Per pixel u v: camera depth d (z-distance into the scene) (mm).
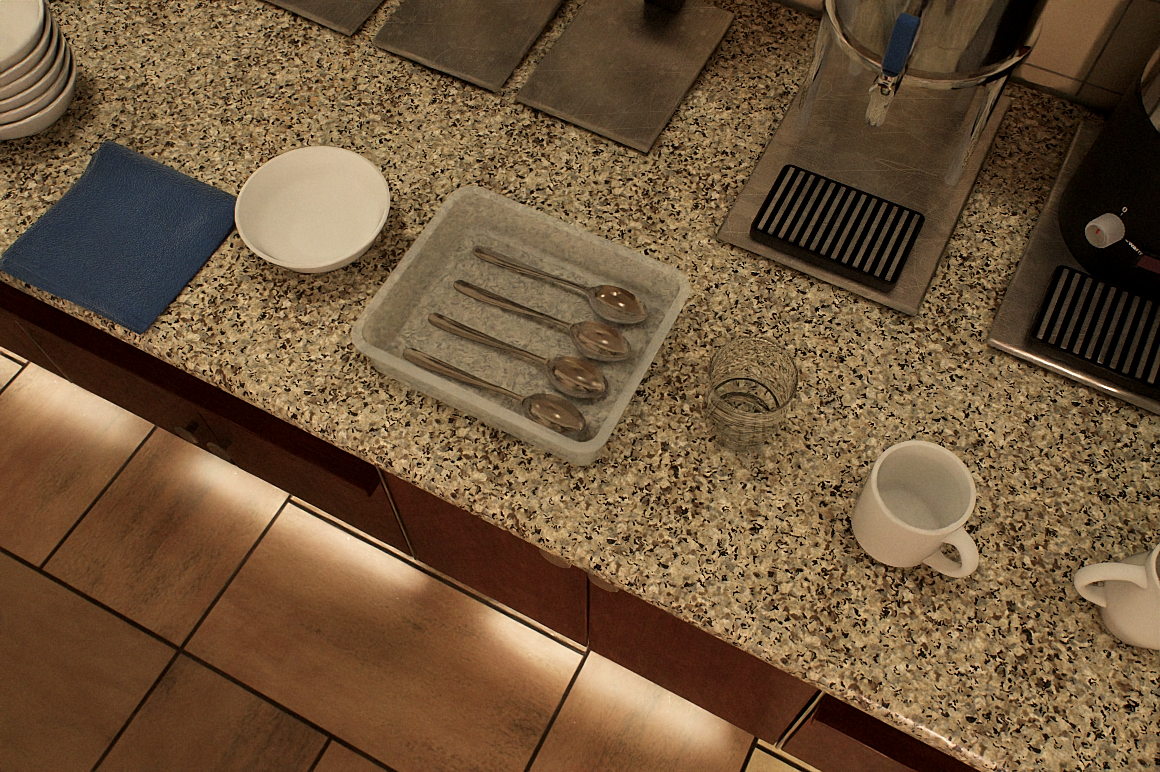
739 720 1511
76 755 1695
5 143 1138
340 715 1721
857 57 941
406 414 976
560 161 1125
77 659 1769
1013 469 947
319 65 1195
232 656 1769
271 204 1061
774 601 888
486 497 937
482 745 1697
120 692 1742
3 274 1066
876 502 835
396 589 1824
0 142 1139
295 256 1040
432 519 1443
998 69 926
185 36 1217
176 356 1016
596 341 1006
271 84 1181
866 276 1007
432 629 1789
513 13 1212
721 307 1033
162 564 1849
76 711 1728
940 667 861
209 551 1860
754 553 909
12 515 1896
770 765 1680
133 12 1236
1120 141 937
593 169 1119
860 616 881
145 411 1746
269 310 1033
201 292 1044
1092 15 1083
